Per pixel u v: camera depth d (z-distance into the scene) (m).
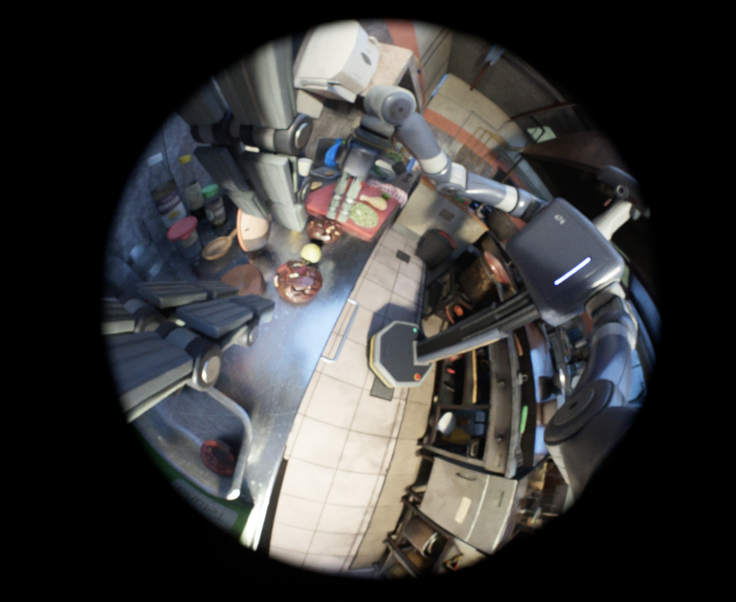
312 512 0.354
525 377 0.573
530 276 0.298
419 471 0.775
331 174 0.617
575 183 0.514
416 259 2.118
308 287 0.267
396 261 1.905
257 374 0.184
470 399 0.837
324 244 0.376
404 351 1.035
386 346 1.001
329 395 0.912
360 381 1.050
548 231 0.244
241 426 0.129
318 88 0.202
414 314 1.589
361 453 0.758
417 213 1.993
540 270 0.270
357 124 0.715
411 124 0.150
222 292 0.056
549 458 0.296
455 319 1.586
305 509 0.355
